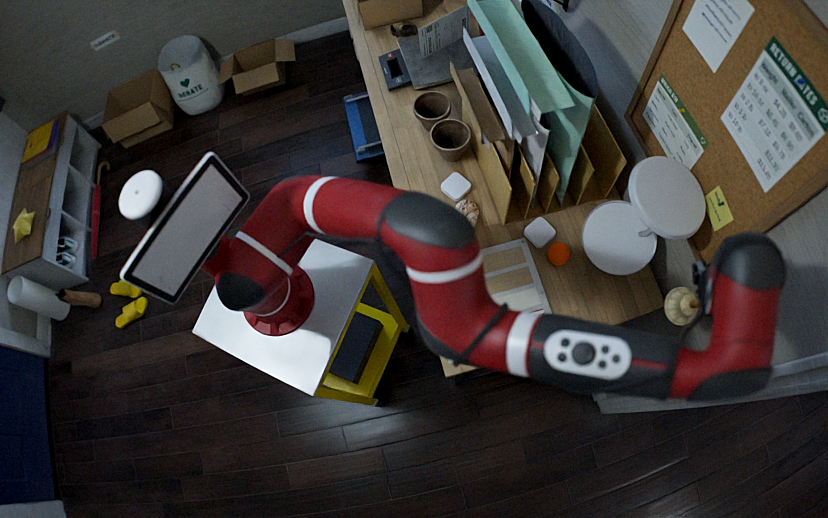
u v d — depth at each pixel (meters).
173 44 2.403
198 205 0.699
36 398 1.989
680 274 0.989
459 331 0.595
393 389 1.955
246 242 0.802
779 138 0.539
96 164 2.692
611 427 1.774
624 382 0.472
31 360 2.042
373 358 1.796
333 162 2.412
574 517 1.653
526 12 0.943
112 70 2.457
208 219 0.739
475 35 1.473
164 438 1.968
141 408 2.035
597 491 1.680
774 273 0.390
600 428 1.780
